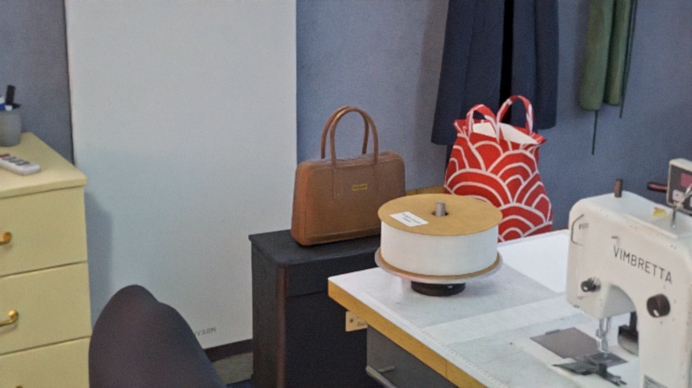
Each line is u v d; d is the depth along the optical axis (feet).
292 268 10.278
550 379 6.957
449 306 7.846
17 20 10.663
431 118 12.885
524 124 12.953
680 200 6.494
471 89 12.593
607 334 7.125
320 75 12.156
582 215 6.833
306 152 12.305
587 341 7.371
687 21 14.156
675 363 6.411
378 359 7.905
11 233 9.665
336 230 10.552
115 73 10.812
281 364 10.544
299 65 12.022
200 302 11.779
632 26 13.411
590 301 6.904
